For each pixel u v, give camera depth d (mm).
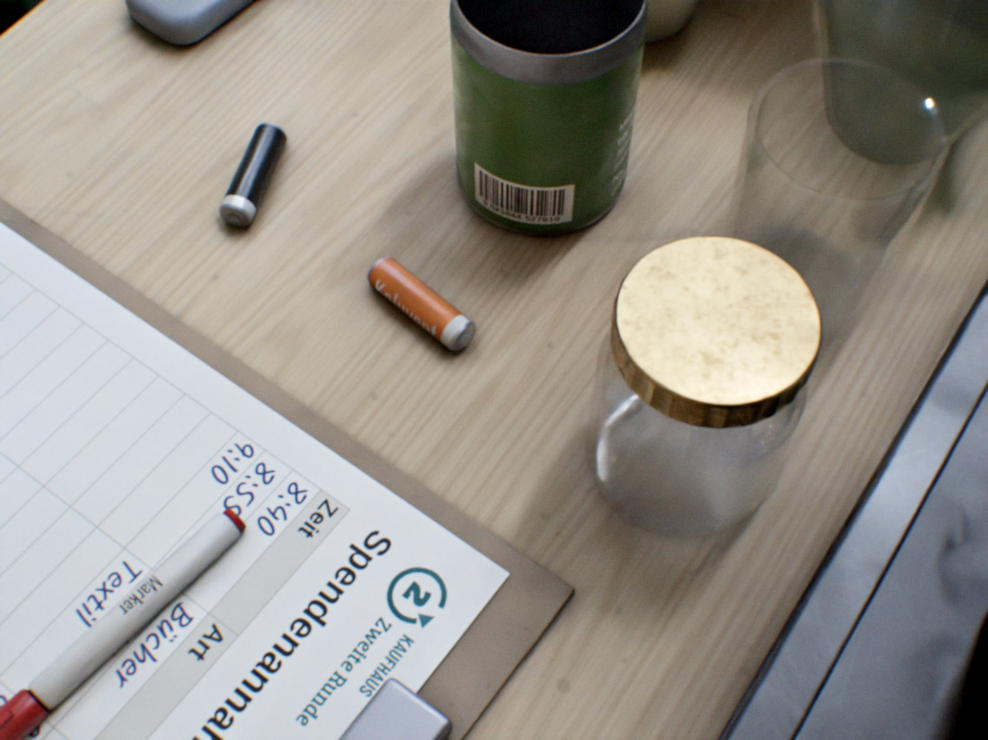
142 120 562
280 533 453
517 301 513
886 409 488
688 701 427
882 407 488
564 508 464
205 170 547
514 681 430
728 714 425
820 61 585
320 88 573
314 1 603
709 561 454
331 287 515
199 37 583
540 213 514
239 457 469
